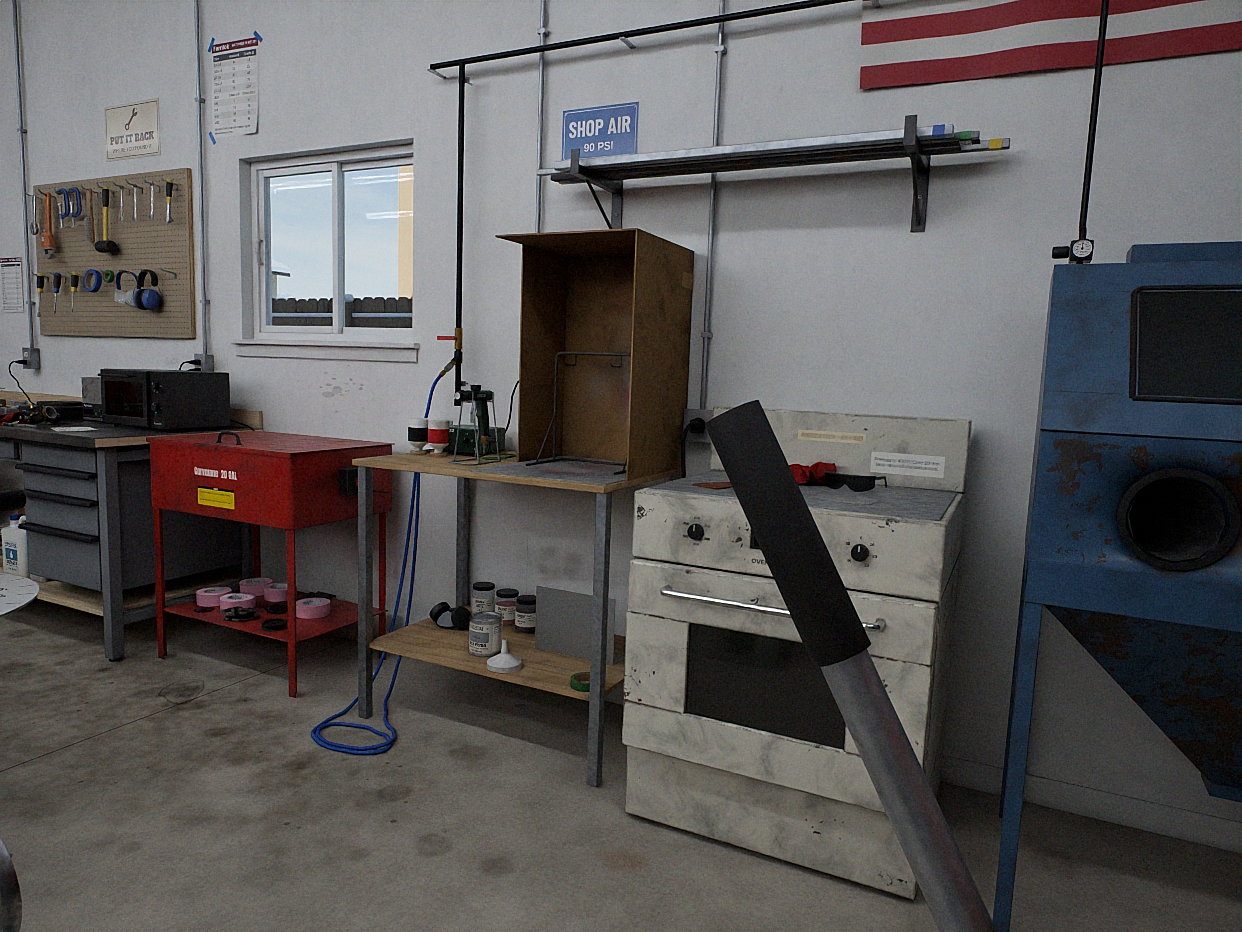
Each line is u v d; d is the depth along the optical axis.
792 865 2.039
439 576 3.322
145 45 3.827
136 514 3.285
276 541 3.736
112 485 3.140
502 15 2.950
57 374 4.384
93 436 3.074
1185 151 2.087
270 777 2.373
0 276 4.542
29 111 4.280
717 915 1.841
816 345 2.553
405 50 3.157
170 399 3.333
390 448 3.257
